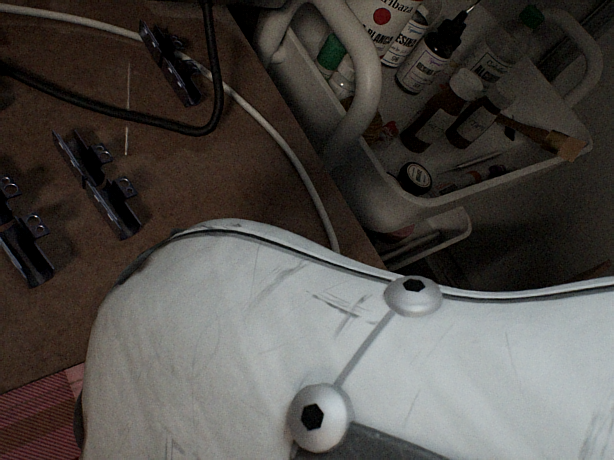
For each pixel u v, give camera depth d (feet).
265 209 0.896
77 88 0.843
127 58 0.936
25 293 0.629
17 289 0.627
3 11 0.841
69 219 0.710
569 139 1.797
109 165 0.791
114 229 0.713
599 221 2.857
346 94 1.641
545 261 3.194
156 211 0.786
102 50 0.917
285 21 1.315
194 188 0.846
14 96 0.776
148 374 0.178
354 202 1.397
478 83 1.553
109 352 0.196
